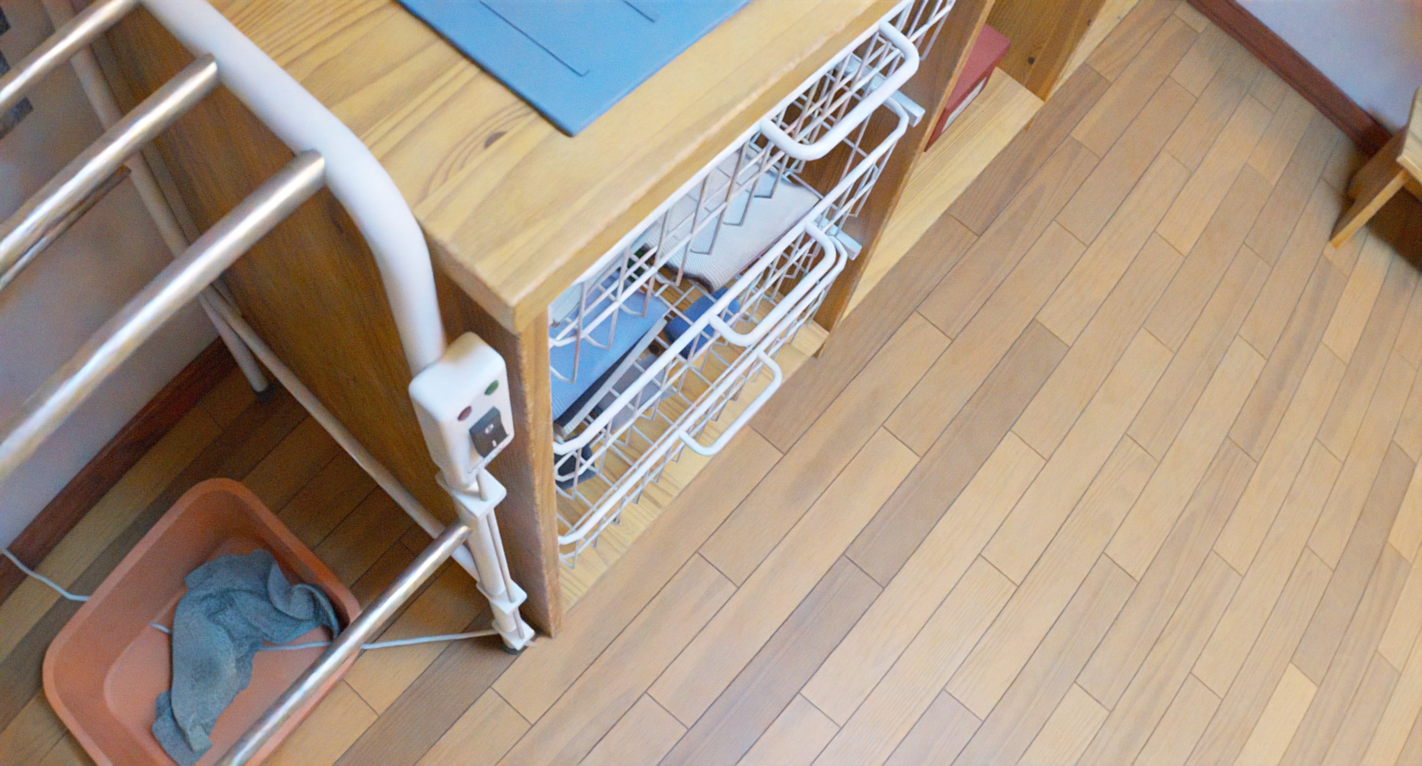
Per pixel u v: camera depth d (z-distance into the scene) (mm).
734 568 1293
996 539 1353
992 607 1315
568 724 1189
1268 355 1537
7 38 675
